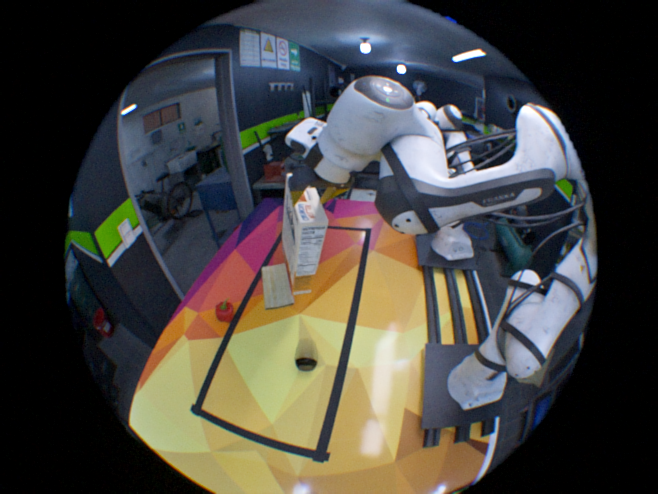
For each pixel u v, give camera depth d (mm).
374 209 1422
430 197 229
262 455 444
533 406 754
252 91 1416
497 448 696
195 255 2514
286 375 664
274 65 1570
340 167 315
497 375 381
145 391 530
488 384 420
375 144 259
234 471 376
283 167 1845
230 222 3041
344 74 4368
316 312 857
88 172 351
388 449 455
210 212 3358
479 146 2878
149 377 586
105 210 542
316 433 513
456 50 1330
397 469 393
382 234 1214
